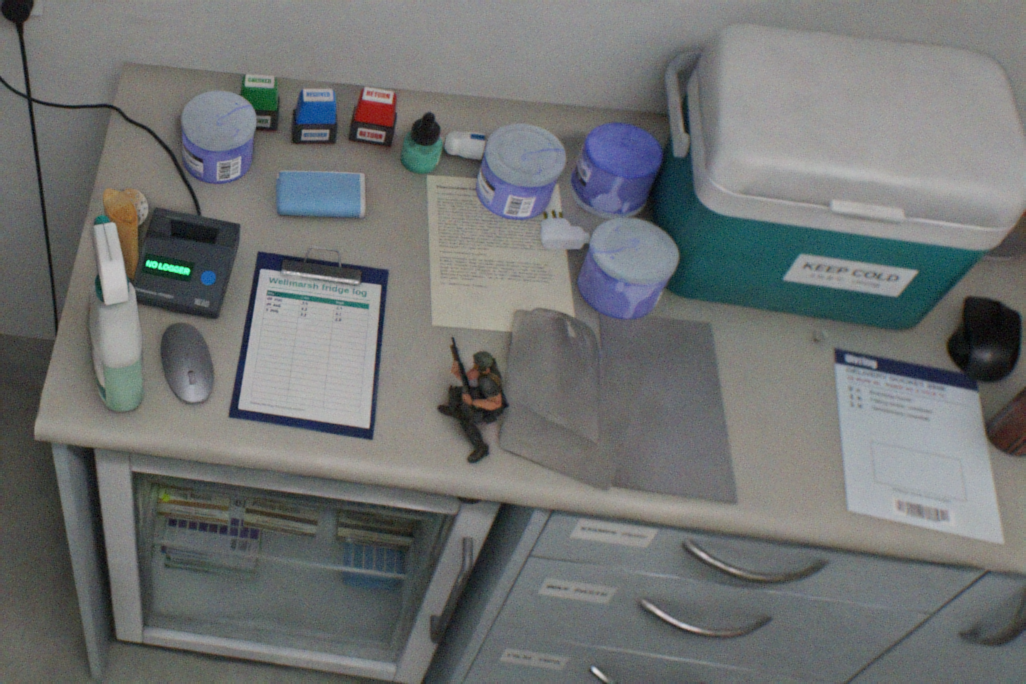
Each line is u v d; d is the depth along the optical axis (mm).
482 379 1297
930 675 1562
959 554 1288
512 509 1513
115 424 1385
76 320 1473
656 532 1385
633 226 1452
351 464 1353
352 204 1550
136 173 1615
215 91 1596
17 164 1959
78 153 1915
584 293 1472
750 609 1498
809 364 1423
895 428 1369
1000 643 1392
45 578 2203
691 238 1405
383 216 1565
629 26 1562
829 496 1322
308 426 1377
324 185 1570
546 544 1450
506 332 1454
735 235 1373
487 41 1615
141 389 1379
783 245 1370
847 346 1437
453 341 1307
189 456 1375
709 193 1344
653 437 1362
